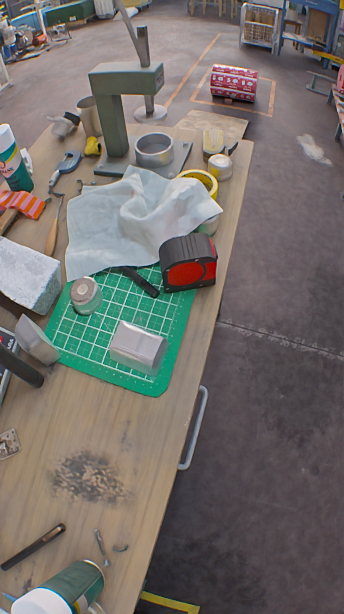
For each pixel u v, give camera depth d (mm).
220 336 1445
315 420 1265
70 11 3969
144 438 441
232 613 925
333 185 1855
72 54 3248
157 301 526
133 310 521
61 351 496
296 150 2008
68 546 370
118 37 3439
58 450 433
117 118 579
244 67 2699
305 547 1032
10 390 473
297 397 1313
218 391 1343
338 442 1214
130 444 437
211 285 538
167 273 479
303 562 1002
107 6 3965
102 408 460
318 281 1547
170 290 524
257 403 1314
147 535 381
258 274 1572
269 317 1474
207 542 1080
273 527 1087
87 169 683
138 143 650
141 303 526
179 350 494
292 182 1856
